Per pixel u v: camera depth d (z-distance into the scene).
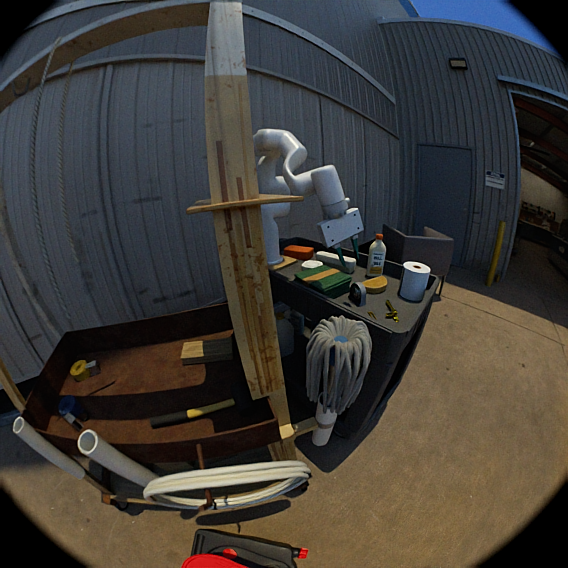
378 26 1.711
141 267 1.058
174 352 0.718
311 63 1.316
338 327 0.373
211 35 0.212
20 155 0.307
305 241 1.251
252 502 0.391
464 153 2.038
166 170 0.993
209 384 0.587
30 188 0.435
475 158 1.930
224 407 0.486
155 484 0.210
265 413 0.494
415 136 2.596
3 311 0.384
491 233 2.115
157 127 0.856
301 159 0.649
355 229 0.587
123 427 0.379
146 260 1.066
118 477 0.400
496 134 1.436
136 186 0.898
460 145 2.025
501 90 0.910
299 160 0.646
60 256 0.684
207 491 0.217
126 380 0.552
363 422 0.611
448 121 2.007
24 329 0.517
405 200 3.222
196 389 0.564
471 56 0.928
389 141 2.619
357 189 2.314
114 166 0.779
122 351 0.688
